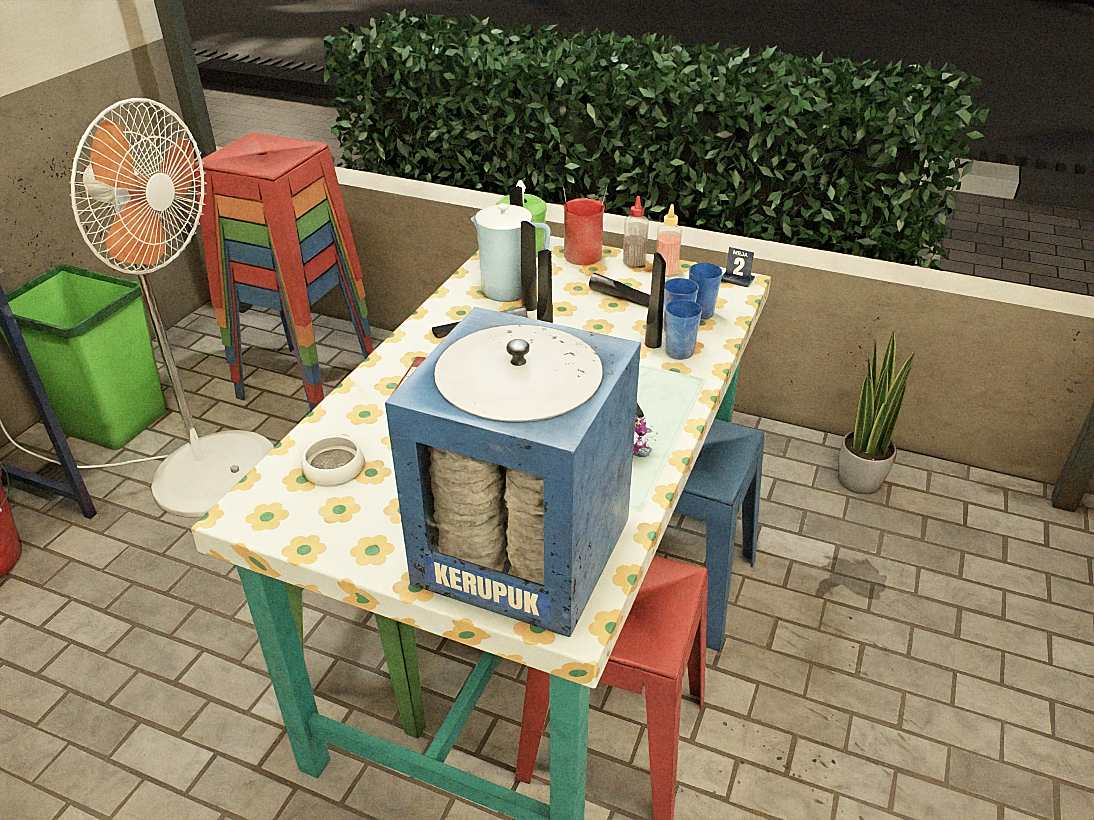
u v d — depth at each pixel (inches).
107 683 82.48
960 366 100.01
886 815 72.25
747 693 81.46
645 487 60.05
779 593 90.80
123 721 79.34
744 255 80.95
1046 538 96.97
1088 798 73.38
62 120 107.09
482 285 80.22
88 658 84.70
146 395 110.72
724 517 76.81
